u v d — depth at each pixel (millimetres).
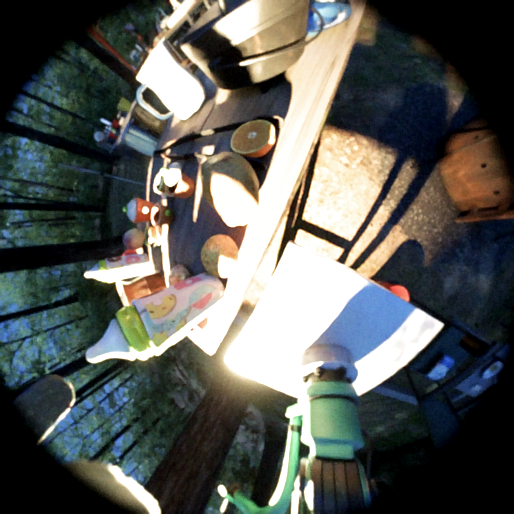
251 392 947
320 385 116
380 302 134
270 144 120
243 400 771
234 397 776
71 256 1240
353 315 158
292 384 229
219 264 168
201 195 208
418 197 370
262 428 1596
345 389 93
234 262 174
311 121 108
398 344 112
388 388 446
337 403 80
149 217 263
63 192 6652
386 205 515
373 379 132
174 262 270
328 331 180
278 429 1393
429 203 327
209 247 169
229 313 221
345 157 577
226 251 166
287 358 224
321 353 166
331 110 500
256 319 241
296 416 139
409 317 104
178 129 218
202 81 160
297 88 96
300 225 822
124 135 727
